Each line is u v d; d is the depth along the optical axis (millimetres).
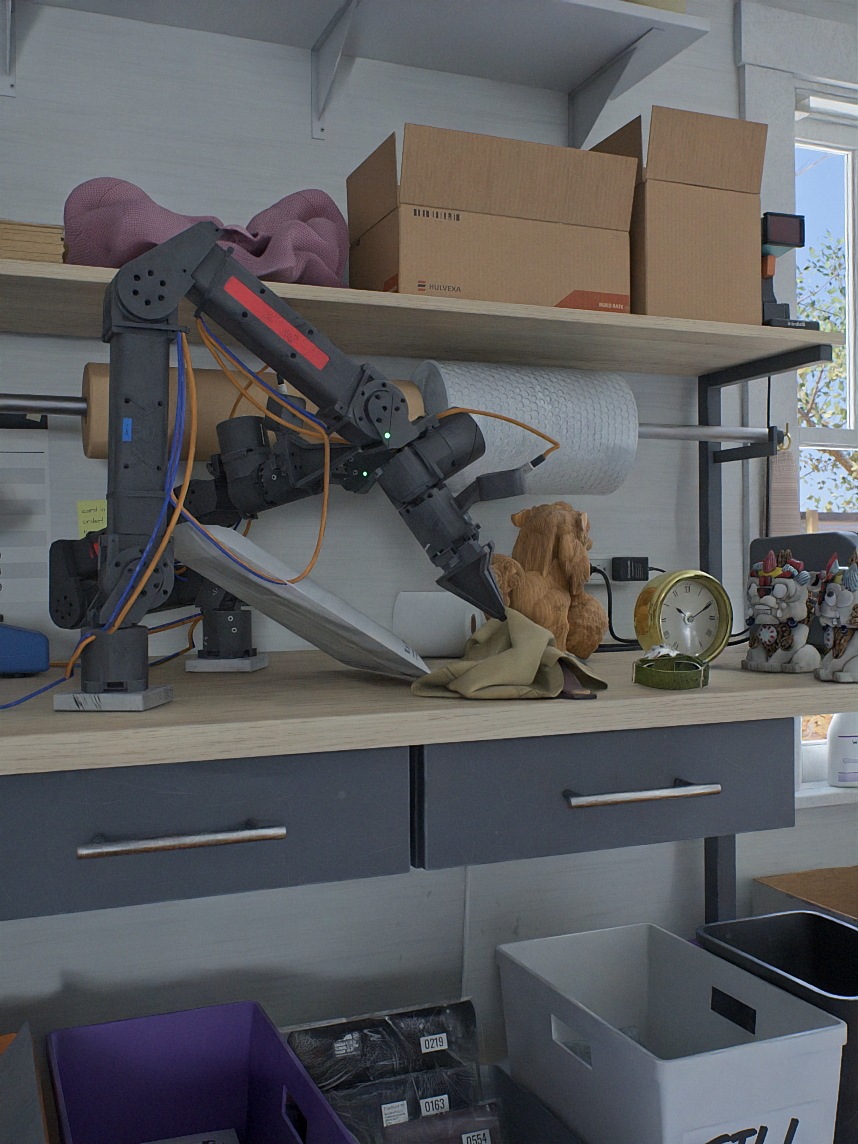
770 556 1331
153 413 1044
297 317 1102
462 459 1176
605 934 1692
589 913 1962
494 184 1521
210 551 1125
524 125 1914
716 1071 1262
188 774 956
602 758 1109
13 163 1606
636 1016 1701
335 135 1788
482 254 1524
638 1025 1701
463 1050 1559
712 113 2060
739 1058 1274
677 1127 1253
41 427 1619
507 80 1891
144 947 1675
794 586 1306
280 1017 1754
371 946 1810
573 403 1631
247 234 1470
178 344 1035
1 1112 1193
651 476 2010
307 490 1345
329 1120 1191
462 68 1844
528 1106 1506
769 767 1186
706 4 2055
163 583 1044
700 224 1647
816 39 2123
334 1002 1787
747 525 2072
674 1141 1253
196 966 1704
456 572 1144
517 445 1598
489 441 1580
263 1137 1411
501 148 1512
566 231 1574
